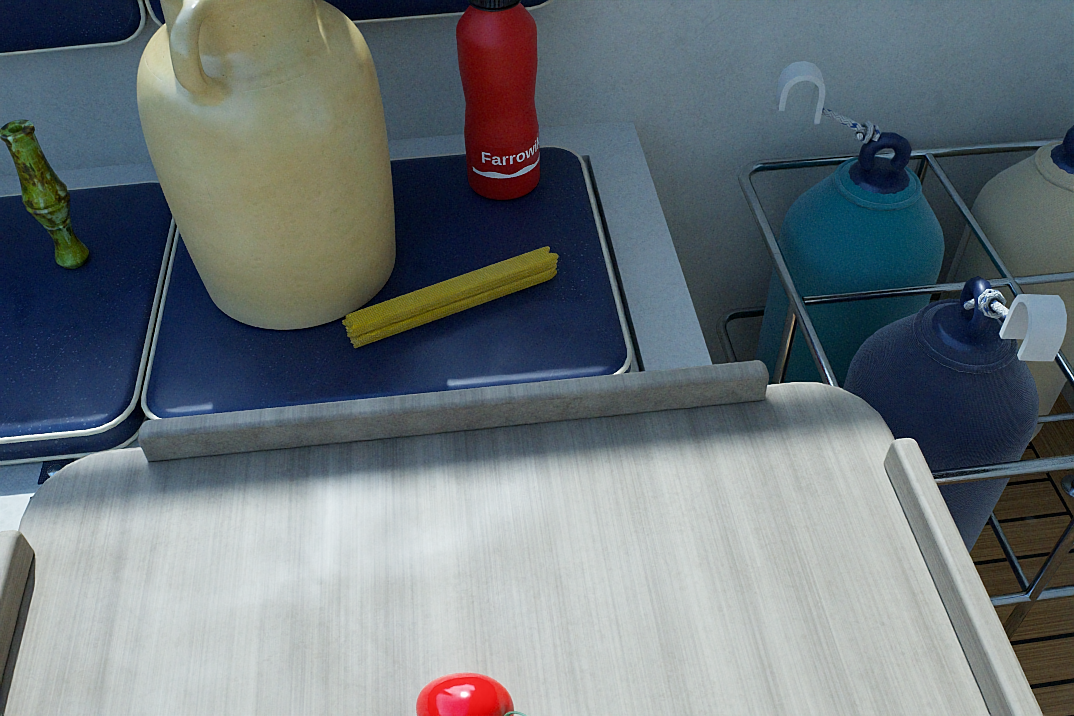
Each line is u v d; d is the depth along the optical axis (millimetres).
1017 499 1319
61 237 919
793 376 1186
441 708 382
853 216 1043
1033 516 1300
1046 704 1123
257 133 729
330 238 814
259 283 830
